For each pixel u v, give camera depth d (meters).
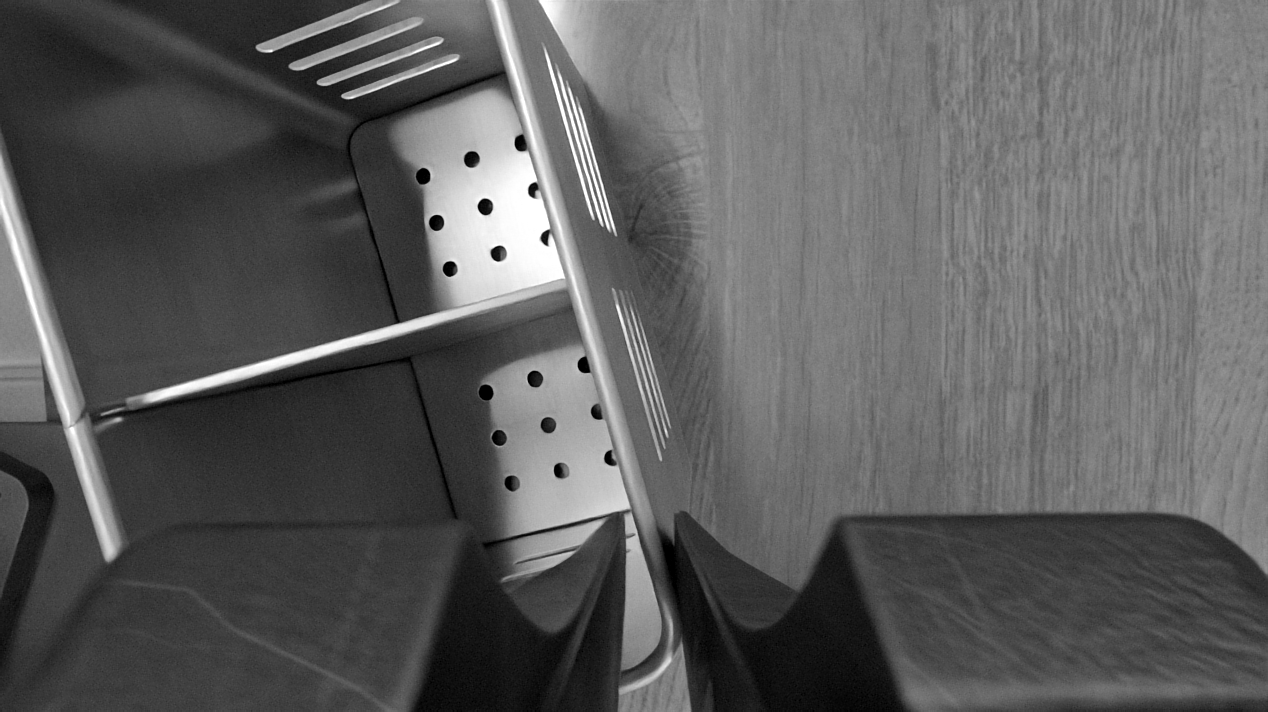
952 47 0.224
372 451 0.212
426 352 0.252
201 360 0.153
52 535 0.260
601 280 0.151
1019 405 0.229
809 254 0.236
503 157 0.243
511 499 0.252
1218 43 0.213
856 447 0.238
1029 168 0.223
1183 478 0.224
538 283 0.244
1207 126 0.215
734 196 0.238
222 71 0.183
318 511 0.178
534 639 0.052
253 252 0.181
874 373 0.235
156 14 0.156
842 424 0.238
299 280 0.198
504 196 0.244
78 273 0.128
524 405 0.248
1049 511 0.230
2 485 0.250
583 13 0.241
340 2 0.172
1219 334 0.219
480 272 0.247
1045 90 0.221
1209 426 0.221
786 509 0.243
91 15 0.145
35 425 0.257
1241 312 0.217
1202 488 0.223
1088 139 0.220
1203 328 0.219
